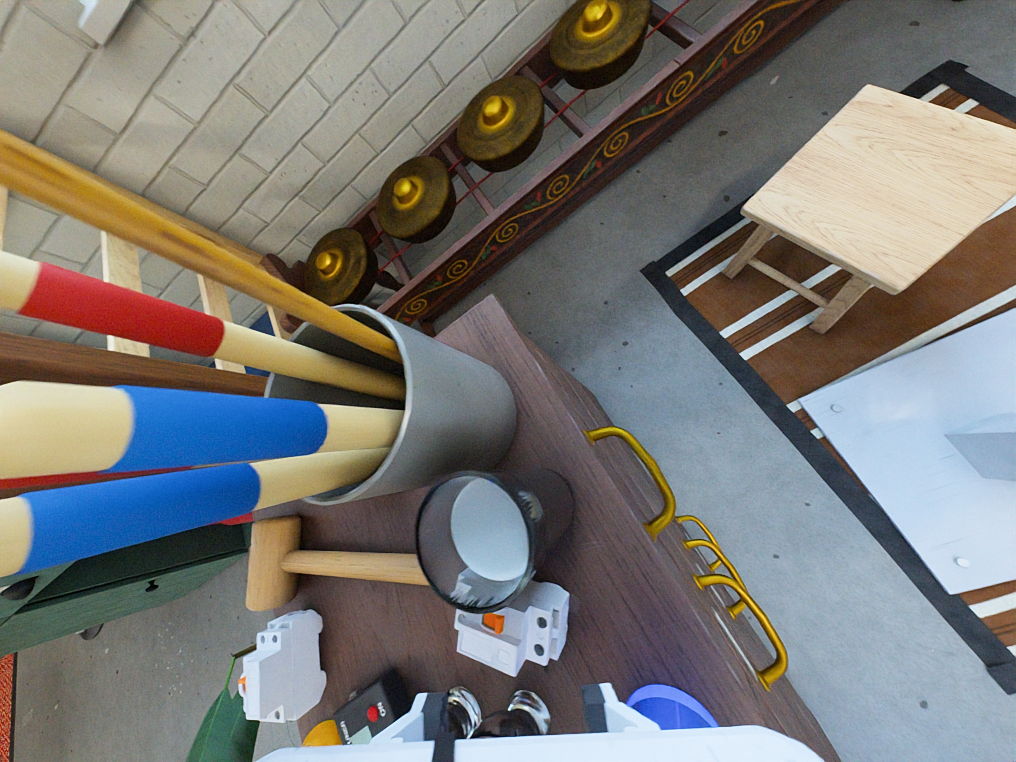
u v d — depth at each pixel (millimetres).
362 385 272
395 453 189
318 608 400
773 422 897
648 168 1152
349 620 380
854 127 668
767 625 408
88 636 1980
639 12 640
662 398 1013
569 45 687
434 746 129
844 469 823
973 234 804
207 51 638
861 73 956
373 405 333
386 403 349
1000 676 679
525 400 343
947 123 613
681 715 228
